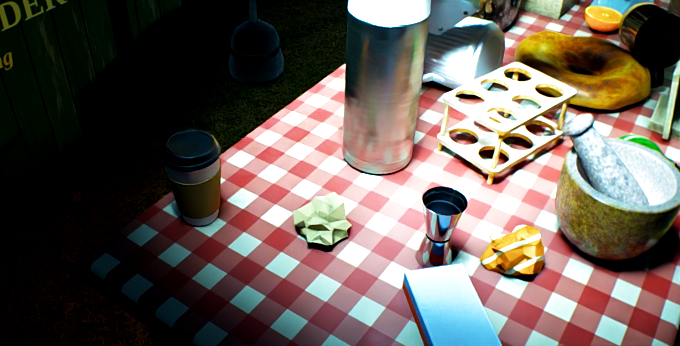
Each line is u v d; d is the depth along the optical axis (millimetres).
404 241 683
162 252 685
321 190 758
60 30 2123
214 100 2624
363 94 707
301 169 792
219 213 733
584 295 609
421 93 927
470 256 660
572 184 606
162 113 2586
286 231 704
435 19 771
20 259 1934
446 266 617
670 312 583
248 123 2485
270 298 628
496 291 620
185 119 2520
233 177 785
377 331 589
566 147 807
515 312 598
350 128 754
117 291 655
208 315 613
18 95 2084
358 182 767
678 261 636
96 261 678
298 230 704
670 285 610
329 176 779
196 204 684
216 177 675
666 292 603
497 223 699
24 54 2041
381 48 660
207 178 665
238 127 2460
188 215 701
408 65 676
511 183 753
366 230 700
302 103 917
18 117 2119
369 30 654
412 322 595
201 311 618
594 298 605
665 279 617
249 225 714
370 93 701
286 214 727
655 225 571
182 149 656
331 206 684
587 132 608
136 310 647
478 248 669
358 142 753
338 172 784
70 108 2294
